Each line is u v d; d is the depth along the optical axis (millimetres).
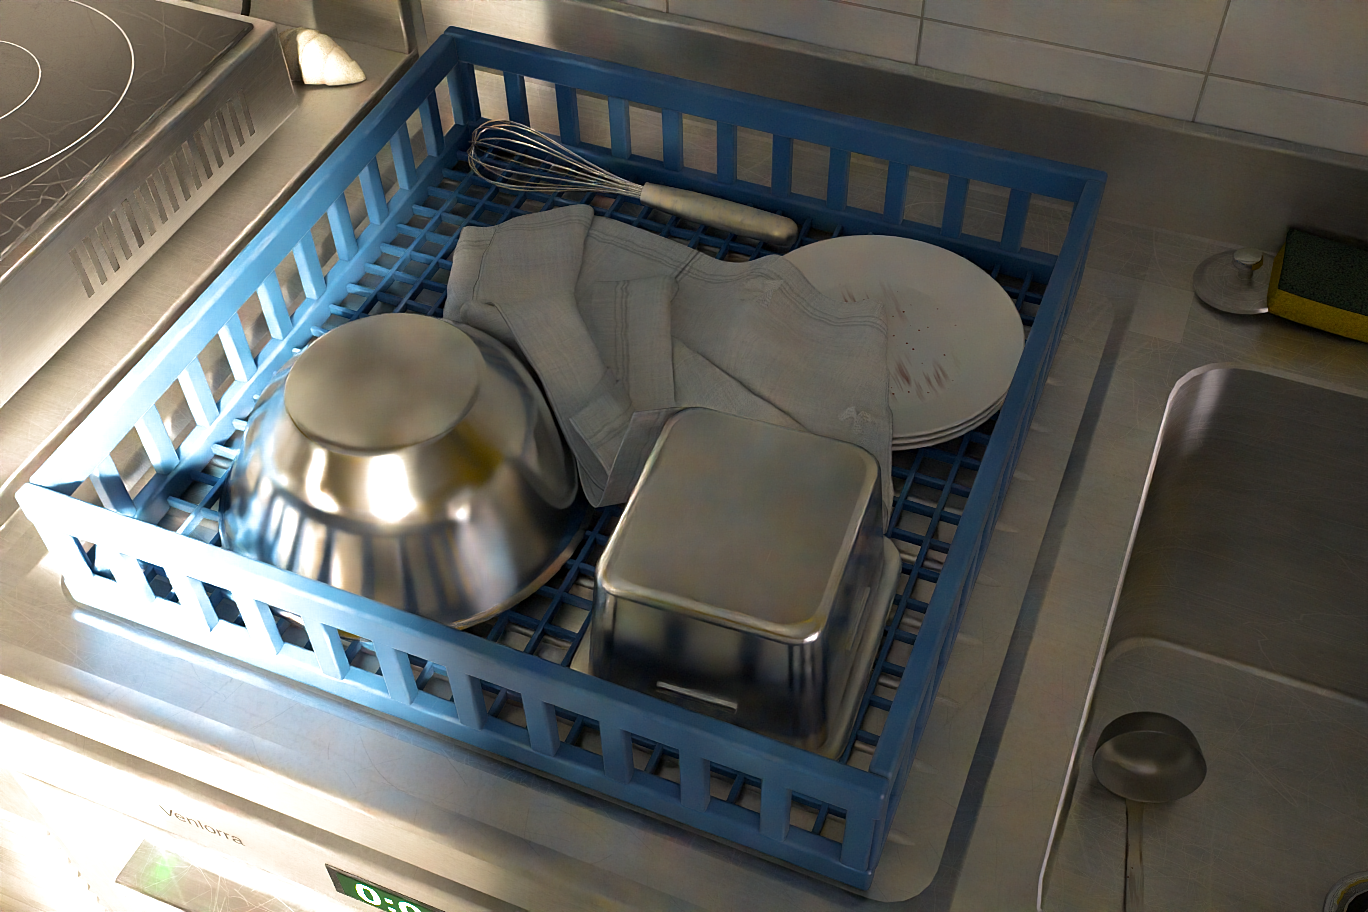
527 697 735
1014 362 933
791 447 796
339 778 786
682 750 711
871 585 829
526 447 848
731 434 803
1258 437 1017
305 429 819
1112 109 1027
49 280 960
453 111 1138
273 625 807
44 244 948
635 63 1152
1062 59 1024
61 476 815
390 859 825
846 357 946
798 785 690
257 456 840
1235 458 1038
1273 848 1076
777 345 947
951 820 771
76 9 1117
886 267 1007
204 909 907
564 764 774
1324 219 1017
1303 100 978
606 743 737
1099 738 1083
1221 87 994
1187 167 1029
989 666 834
